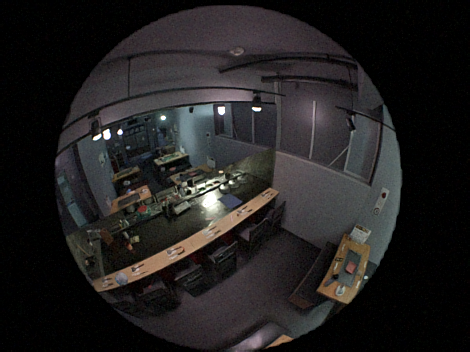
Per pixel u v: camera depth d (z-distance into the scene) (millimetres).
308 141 1982
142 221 2056
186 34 414
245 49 706
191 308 1454
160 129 1089
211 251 1942
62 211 521
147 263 1371
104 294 901
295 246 2426
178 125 1187
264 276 1966
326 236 2025
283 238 2656
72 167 594
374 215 1180
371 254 1178
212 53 772
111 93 685
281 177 2495
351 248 1381
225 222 2058
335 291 892
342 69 591
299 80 1268
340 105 1327
